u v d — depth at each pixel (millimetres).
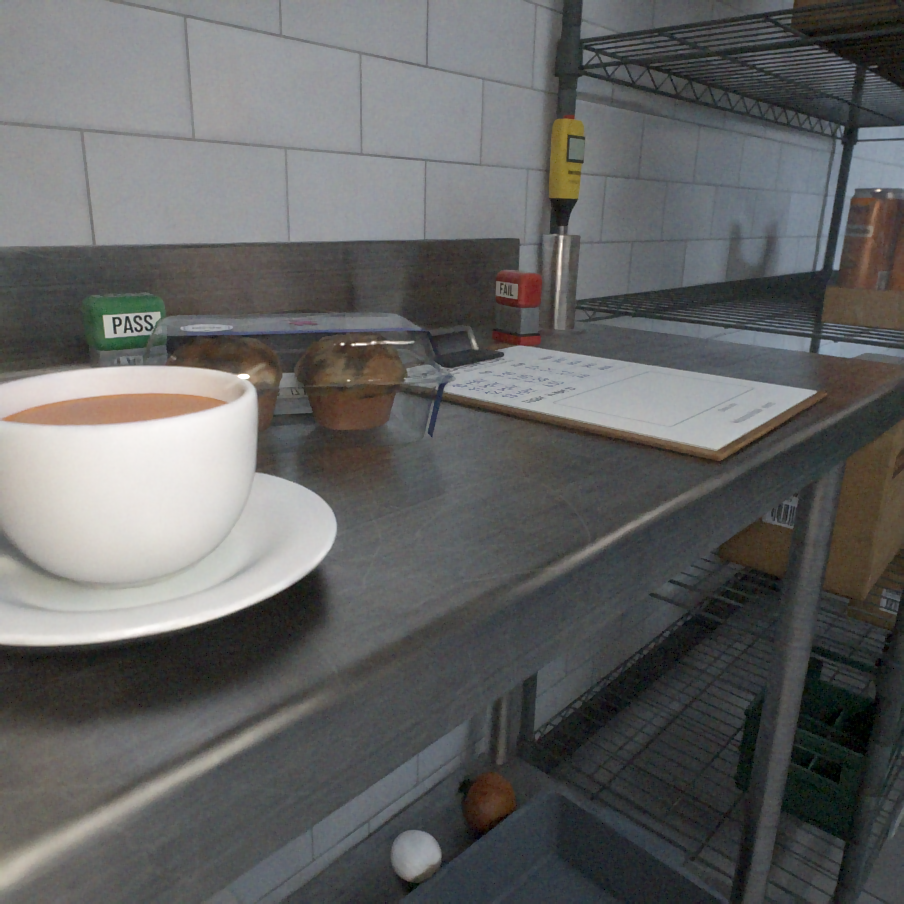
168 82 665
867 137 2059
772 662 848
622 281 1293
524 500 377
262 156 747
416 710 258
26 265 592
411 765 1152
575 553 323
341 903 949
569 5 981
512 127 1005
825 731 1290
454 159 939
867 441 641
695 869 1011
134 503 237
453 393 570
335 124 801
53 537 238
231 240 742
